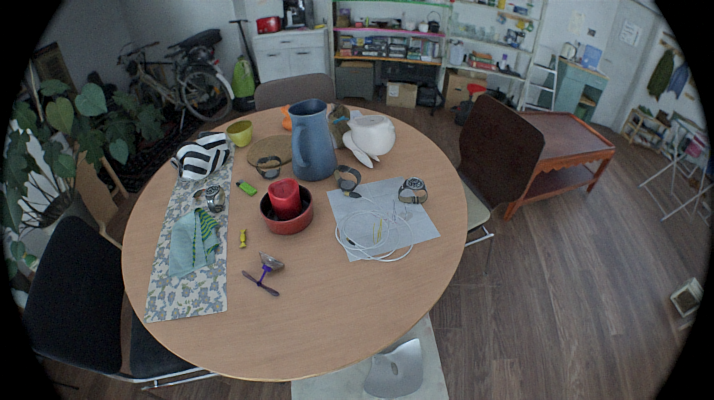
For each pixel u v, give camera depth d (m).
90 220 0.905
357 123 0.677
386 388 0.539
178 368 0.546
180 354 0.367
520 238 1.452
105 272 0.598
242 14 2.610
